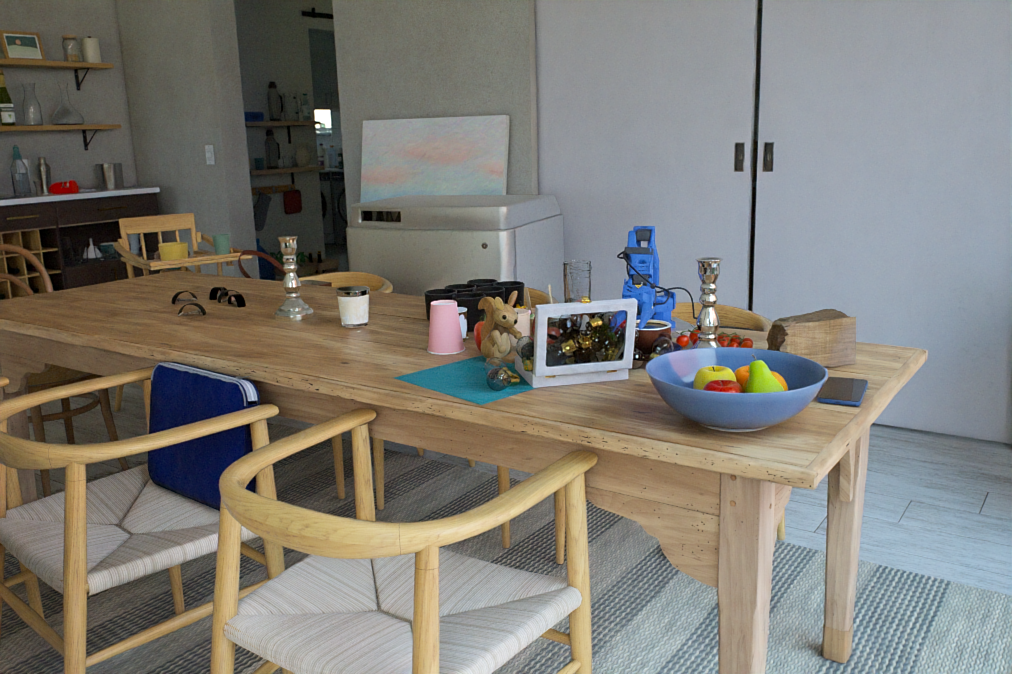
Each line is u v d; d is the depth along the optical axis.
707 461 1.404
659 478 1.539
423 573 1.297
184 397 2.077
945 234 3.465
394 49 4.721
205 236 4.268
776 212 3.820
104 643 2.314
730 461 1.382
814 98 3.638
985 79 3.285
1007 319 3.403
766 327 2.489
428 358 2.027
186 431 1.775
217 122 5.636
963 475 3.226
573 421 1.566
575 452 1.591
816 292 3.792
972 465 3.315
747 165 3.850
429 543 1.294
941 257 3.489
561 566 2.643
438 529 1.298
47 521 2.023
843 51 3.540
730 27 3.772
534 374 1.749
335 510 3.076
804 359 1.581
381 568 1.754
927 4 3.342
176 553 1.820
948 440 3.575
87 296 2.968
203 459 2.024
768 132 3.771
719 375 1.554
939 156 3.422
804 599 2.418
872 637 2.229
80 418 4.205
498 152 4.414
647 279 2.028
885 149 3.525
